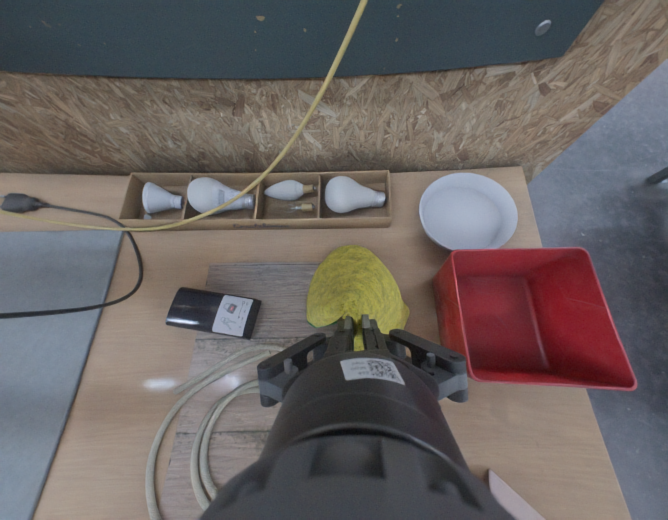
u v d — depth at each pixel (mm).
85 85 360
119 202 488
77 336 409
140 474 356
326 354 154
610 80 353
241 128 409
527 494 332
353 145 437
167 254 452
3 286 439
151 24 276
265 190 465
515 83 348
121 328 415
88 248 454
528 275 399
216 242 455
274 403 164
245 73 314
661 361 1097
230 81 343
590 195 1332
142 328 414
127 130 423
